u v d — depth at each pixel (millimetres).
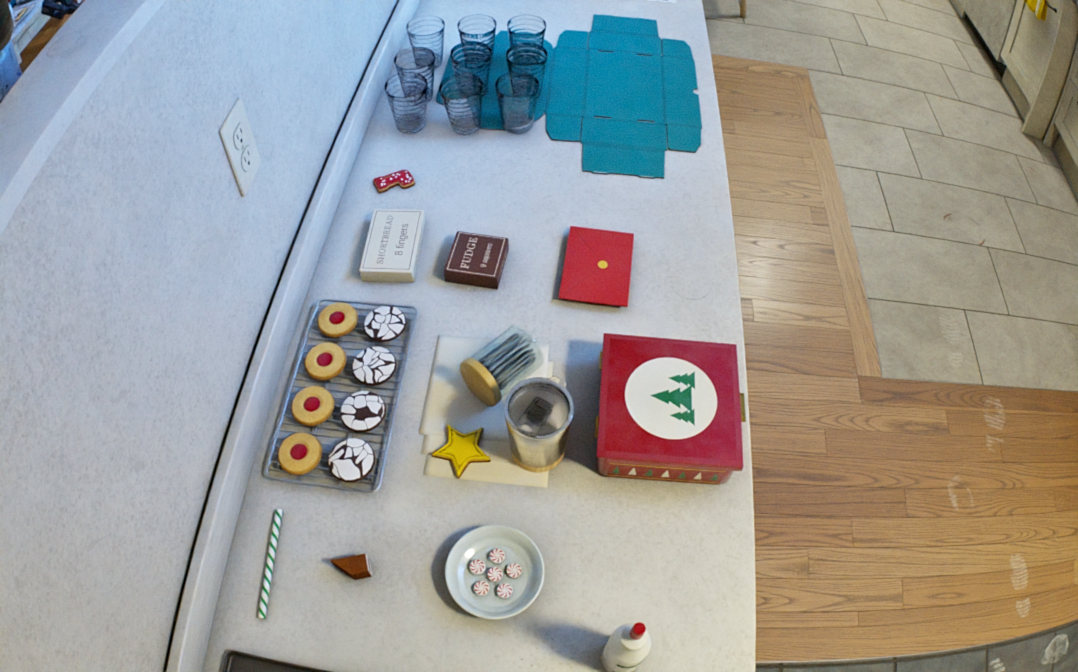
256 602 859
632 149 1335
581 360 1074
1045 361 1979
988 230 2305
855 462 1801
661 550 909
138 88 641
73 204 564
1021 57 2597
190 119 761
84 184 577
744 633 843
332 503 942
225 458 899
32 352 522
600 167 1305
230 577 877
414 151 1333
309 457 953
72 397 587
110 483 656
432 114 1397
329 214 1212
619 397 962
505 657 831
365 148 1340
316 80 1143
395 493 952
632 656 733
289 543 908
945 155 2533
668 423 940
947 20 3224
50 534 544
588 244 1182
